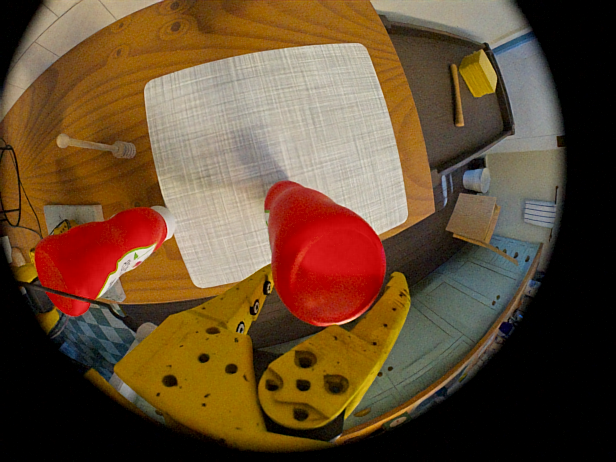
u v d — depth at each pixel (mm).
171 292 201
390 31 359
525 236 766
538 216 611
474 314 621
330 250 67
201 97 208
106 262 80
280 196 99
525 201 806
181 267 204
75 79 182
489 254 1005
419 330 787
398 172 241
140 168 199
